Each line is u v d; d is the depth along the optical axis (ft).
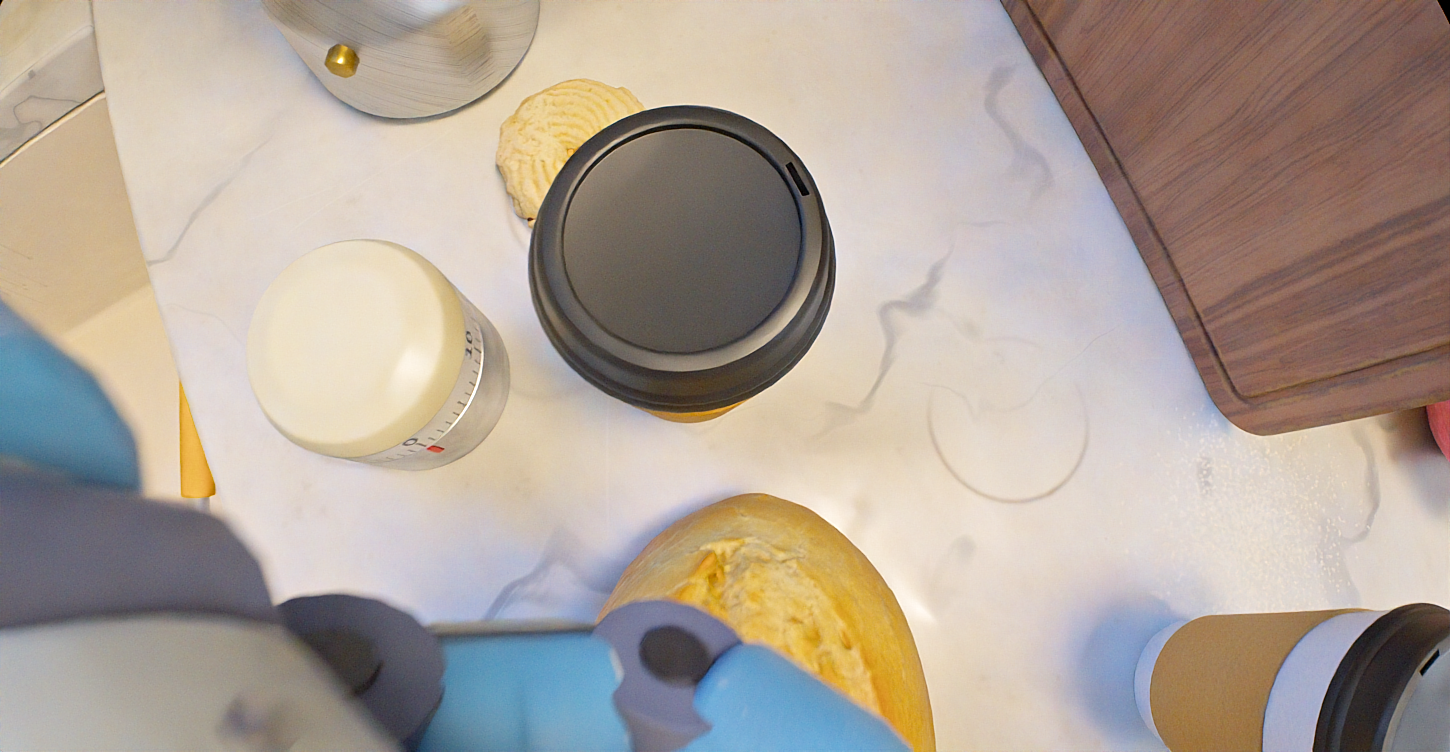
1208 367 0.782
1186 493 0.778
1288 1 0.518
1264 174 0.615
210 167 0.825
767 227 0.452
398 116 0.814
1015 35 0.889
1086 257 0.830
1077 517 0.769
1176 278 0.787
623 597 0.590
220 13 0.870
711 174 0.459
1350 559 0.767
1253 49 0.573
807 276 0.439
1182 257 0.762
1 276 1.164
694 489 0.765
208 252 0.803
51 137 0.989
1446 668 0.405
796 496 0.766
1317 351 0.626
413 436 0.606
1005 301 0.816
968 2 0.897
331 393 0.570
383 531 0.747
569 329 0.440
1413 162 0.465
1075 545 0.763
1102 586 0.755
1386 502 0.781
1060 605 0.750
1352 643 0.450
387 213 0.817
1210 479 0.780
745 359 0.434
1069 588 0.754
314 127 0.838
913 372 0.797
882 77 0.870
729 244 0.451
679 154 0.462
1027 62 0.881
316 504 0.750
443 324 0.598
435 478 0.759
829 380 0.792
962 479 0.774
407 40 0.691
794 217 0.452
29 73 0.863
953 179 0.845
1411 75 0.435
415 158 0.832
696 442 0.775
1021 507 0.770
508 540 0.749
